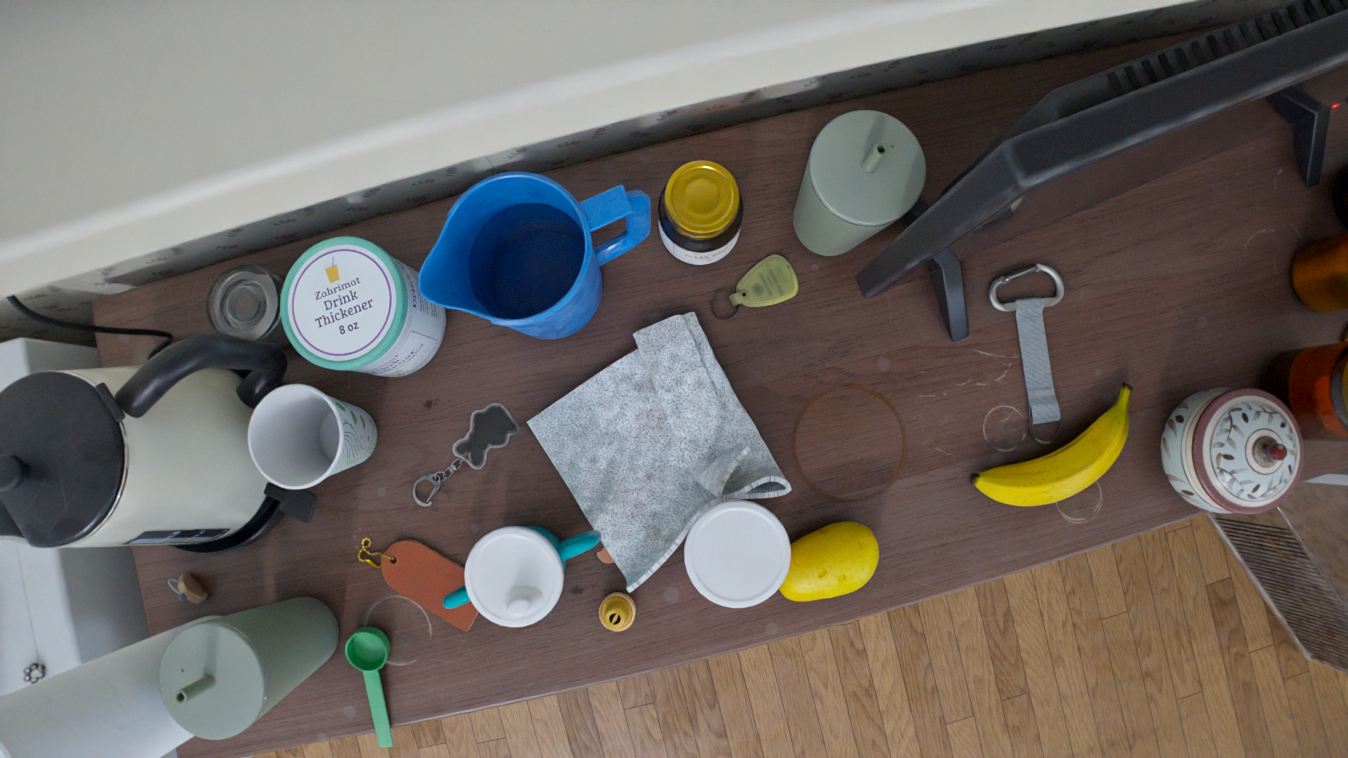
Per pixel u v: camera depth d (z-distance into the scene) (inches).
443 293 22.54
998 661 57.84
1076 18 5.50
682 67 4.93
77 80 4.85
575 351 28.40
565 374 28.33
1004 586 58.36
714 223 24.85
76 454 19.35
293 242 28.83
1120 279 28.62
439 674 27.35
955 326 28.06
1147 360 28.34
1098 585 58.33
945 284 27.06
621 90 5.02
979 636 58.02
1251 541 54.23
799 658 57.92
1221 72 14.25
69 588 26.35
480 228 24.55
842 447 28.08
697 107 29.12
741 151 29.06
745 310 28.53
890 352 28.38
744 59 5.00
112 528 20.20
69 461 19.32
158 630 27.46
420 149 5.08
